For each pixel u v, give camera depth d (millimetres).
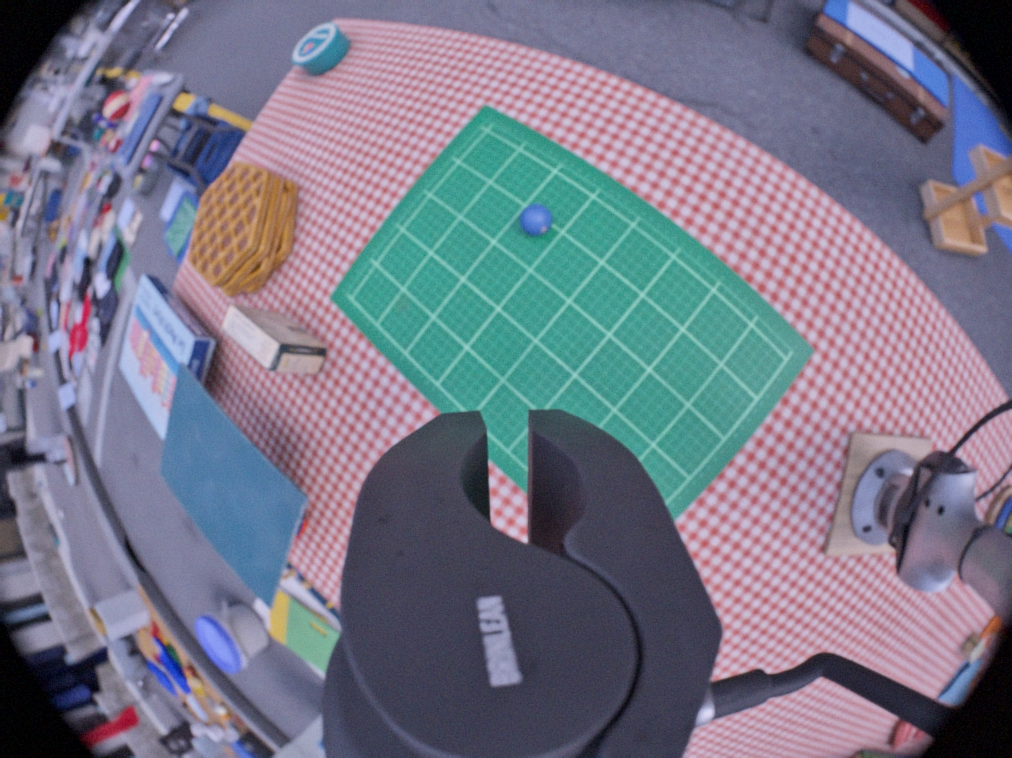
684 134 359
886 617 279
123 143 944
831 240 318
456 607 58
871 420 306
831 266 319
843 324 317
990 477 235
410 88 445
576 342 387
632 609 57
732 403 348
